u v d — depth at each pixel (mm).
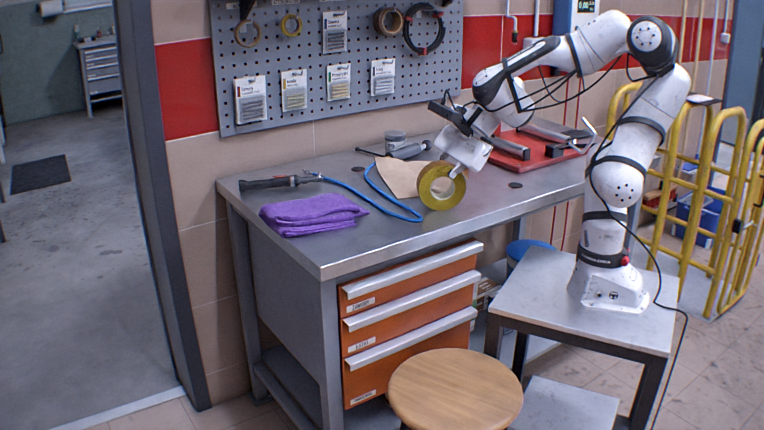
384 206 1631
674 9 3051
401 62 2083
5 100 6261
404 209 1611
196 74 1688
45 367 2291
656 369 1253
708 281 2913
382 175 1840
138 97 1626
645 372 1644
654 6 2919
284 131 1929
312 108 1943
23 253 3279
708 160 2413
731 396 2077
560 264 1616
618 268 1380
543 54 1323
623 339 1280
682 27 3014
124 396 2162
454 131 1583
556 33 2477
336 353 1490
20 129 6159
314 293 1424
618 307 1388
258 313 2010
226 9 1653
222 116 1769
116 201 4035
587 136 2275
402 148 1983
